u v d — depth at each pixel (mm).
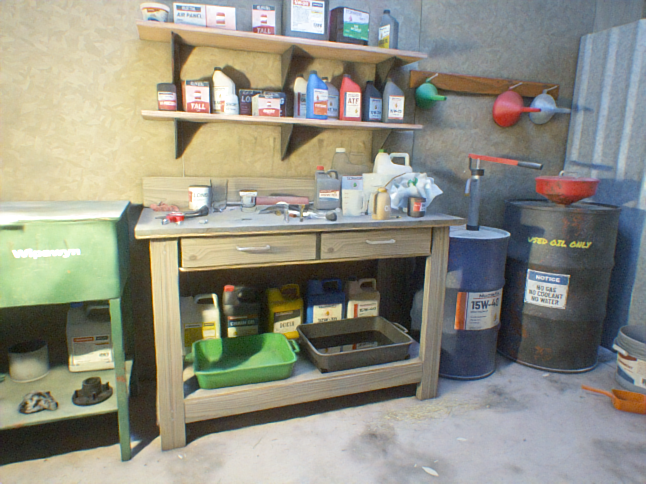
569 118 2700
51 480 1460
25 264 1328
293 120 1878
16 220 1276
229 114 1796
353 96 1983
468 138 2478
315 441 1690
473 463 1587
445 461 1594
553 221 2167
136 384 1955
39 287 1353
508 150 2589
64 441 1657
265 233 1575
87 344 1732
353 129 2233
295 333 2144
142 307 2046
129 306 1881
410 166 2386
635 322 2376
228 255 1545
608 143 2477
